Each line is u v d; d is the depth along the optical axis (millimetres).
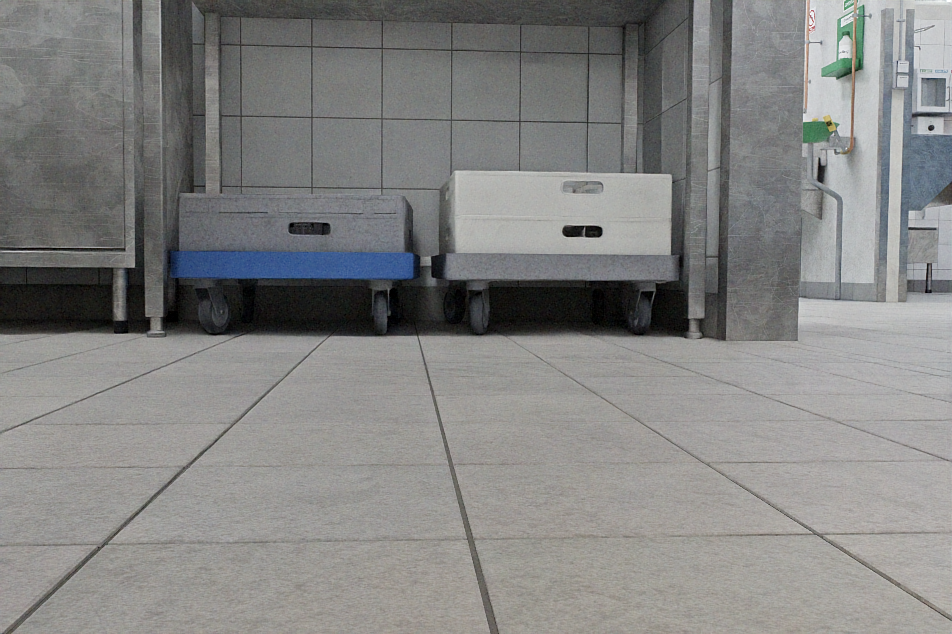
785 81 2027
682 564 480
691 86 2079
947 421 951
